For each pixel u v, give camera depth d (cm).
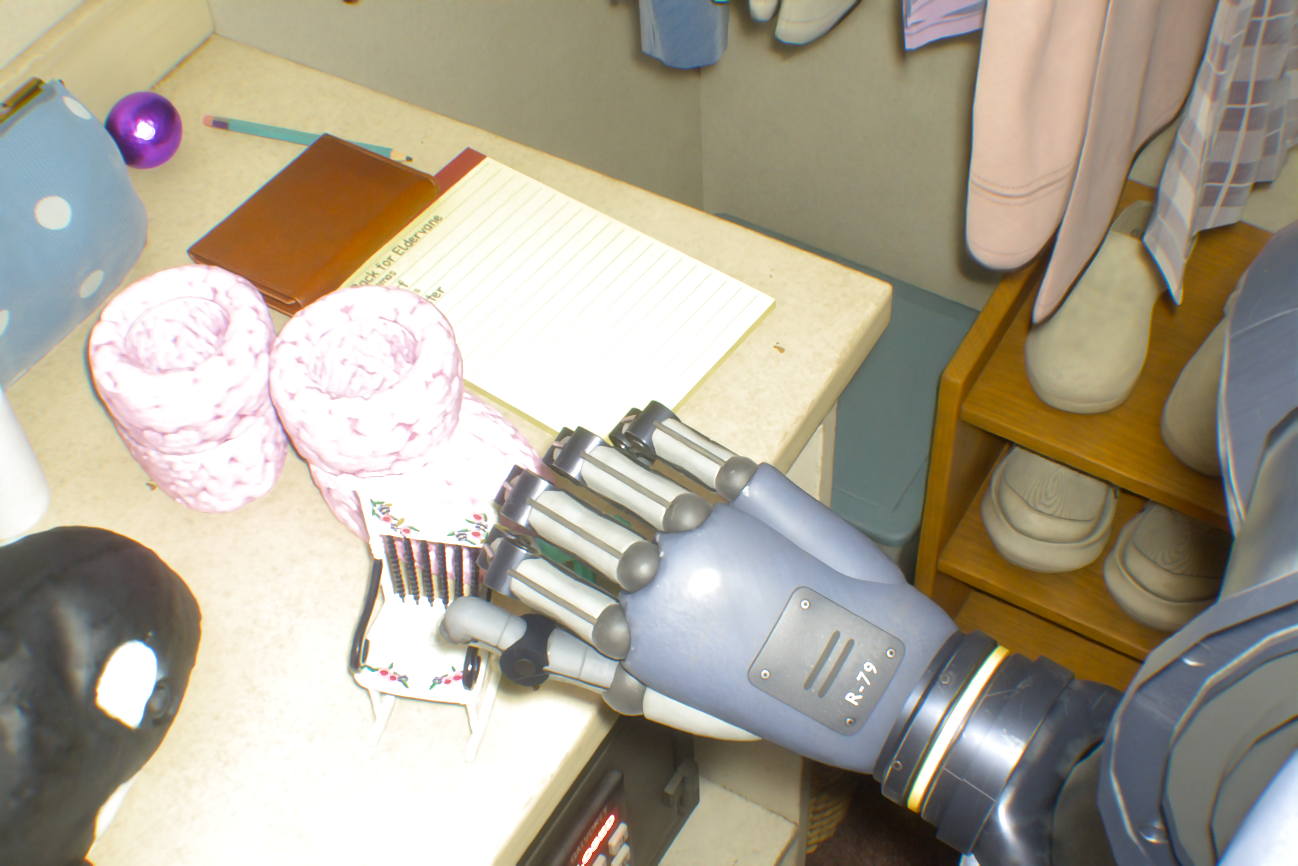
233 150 95.6
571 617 54.5
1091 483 144.7
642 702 55.5
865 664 53.0
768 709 53.3
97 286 86.7
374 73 121.4
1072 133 84.3
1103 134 91.2
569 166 93.4
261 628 75.7
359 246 87.1
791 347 84.7
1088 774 51.5
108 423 83.5
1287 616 19.6
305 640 75.3
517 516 55.9
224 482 77.4
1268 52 82.6
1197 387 126.4
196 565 78.0
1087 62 81.0
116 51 95.3
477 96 135.0
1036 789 51.6
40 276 82.5
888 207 169.2
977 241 89.7
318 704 73.2
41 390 85.0
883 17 152.4
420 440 72.7
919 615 54.0
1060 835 51.2
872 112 161.4
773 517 53.8
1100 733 52.8
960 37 149.3
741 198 179.7
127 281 89.5
